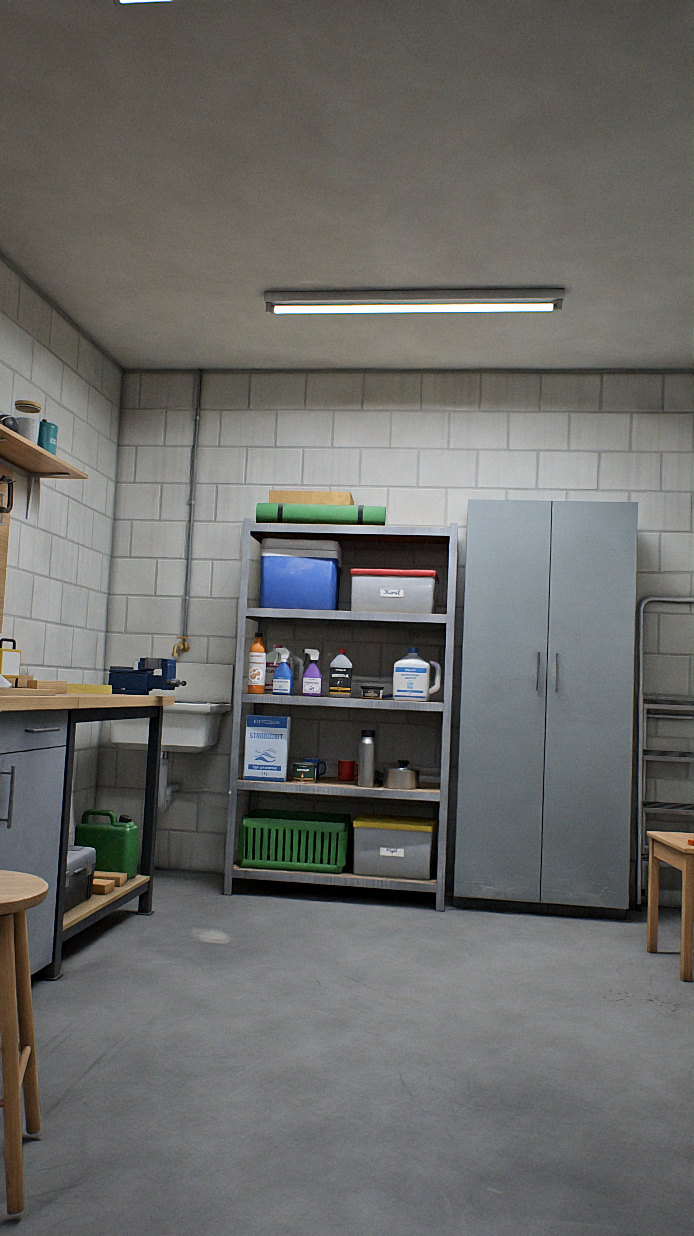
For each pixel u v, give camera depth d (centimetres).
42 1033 252.1
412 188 308.8
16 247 364.5
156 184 313.6
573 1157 197.1
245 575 437.7
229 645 483.3
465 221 328.7
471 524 429.7
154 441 497.1
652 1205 179.6
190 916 385.4
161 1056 240.3
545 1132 207.9
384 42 239.9
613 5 223.6
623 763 412.9
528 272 365.9
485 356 458.6
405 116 270.4
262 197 318.8
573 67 246.1
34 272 386.4
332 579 440.4
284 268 372.2
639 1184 187.3
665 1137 208.1
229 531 488.0
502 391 474.9
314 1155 192.9
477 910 419.6
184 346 463.7
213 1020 267.6
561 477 467.7
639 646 451.9
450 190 309.0
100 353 471.5
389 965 329.2
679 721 451.5
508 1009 288.6
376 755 469.2
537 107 263.5
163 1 229.0
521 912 419.6
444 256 355.7
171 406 497.3
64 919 310.3
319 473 484.0
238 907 404.8
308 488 484.2
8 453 367.2
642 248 342.4
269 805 474.3
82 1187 176.8
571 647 419.7
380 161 293.9
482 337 434.4
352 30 236.1
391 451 480.0
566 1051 256.3
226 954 333.6
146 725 445.2
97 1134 197.6
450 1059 247.0
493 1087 230.5
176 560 490.5
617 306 393.6
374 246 350.3
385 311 389.8
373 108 267.3
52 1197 173.0
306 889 447.1
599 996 305.3
